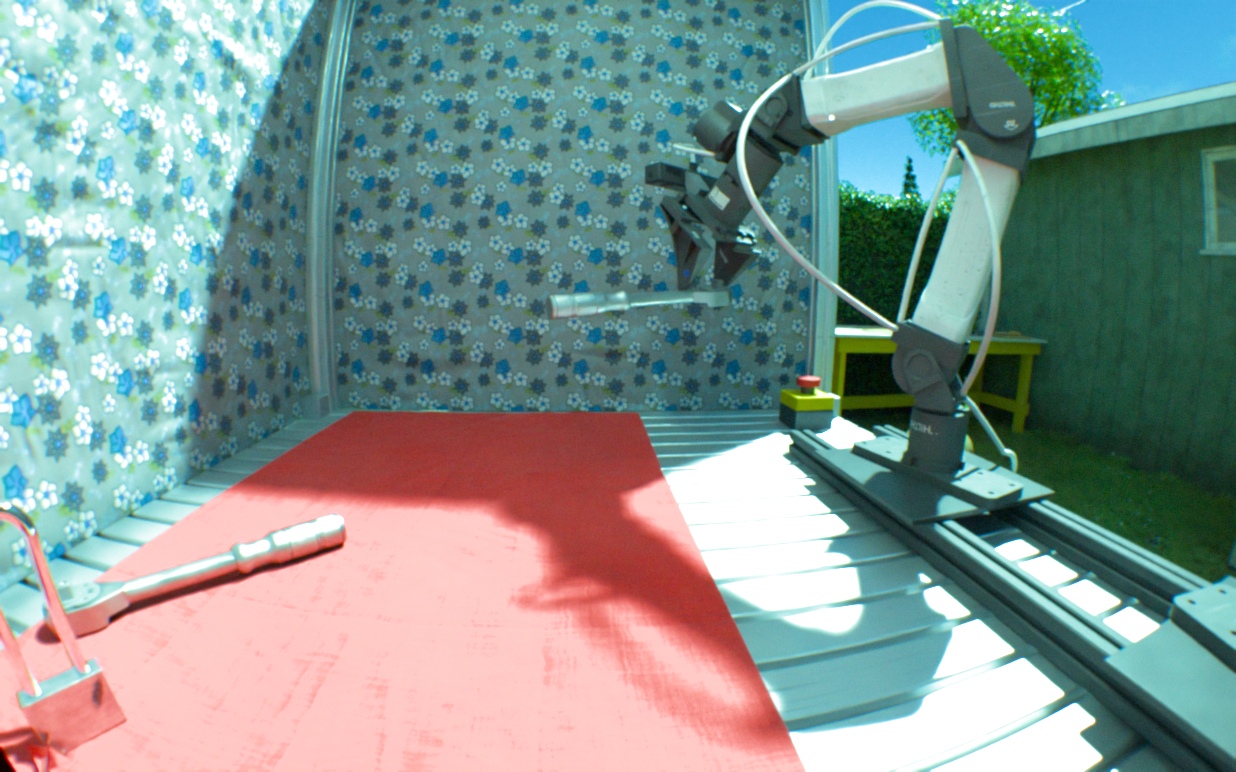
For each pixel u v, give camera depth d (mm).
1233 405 1516
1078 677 191
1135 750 137
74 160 261
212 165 477
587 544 410
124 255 348
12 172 195
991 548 316
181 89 388
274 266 659
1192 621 158
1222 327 1589
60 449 266
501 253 834
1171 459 1912
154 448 398
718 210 611
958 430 436
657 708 228
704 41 812
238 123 515
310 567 332
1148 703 132
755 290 890
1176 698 122
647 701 234
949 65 371
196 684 185
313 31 655
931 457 448
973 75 360
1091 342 2575
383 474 540
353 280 811
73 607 179
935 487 431
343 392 836
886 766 174
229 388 551
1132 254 2193
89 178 284
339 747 176
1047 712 186
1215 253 1583
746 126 440
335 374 820
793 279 895
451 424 770
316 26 660
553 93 801
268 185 617
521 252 838
